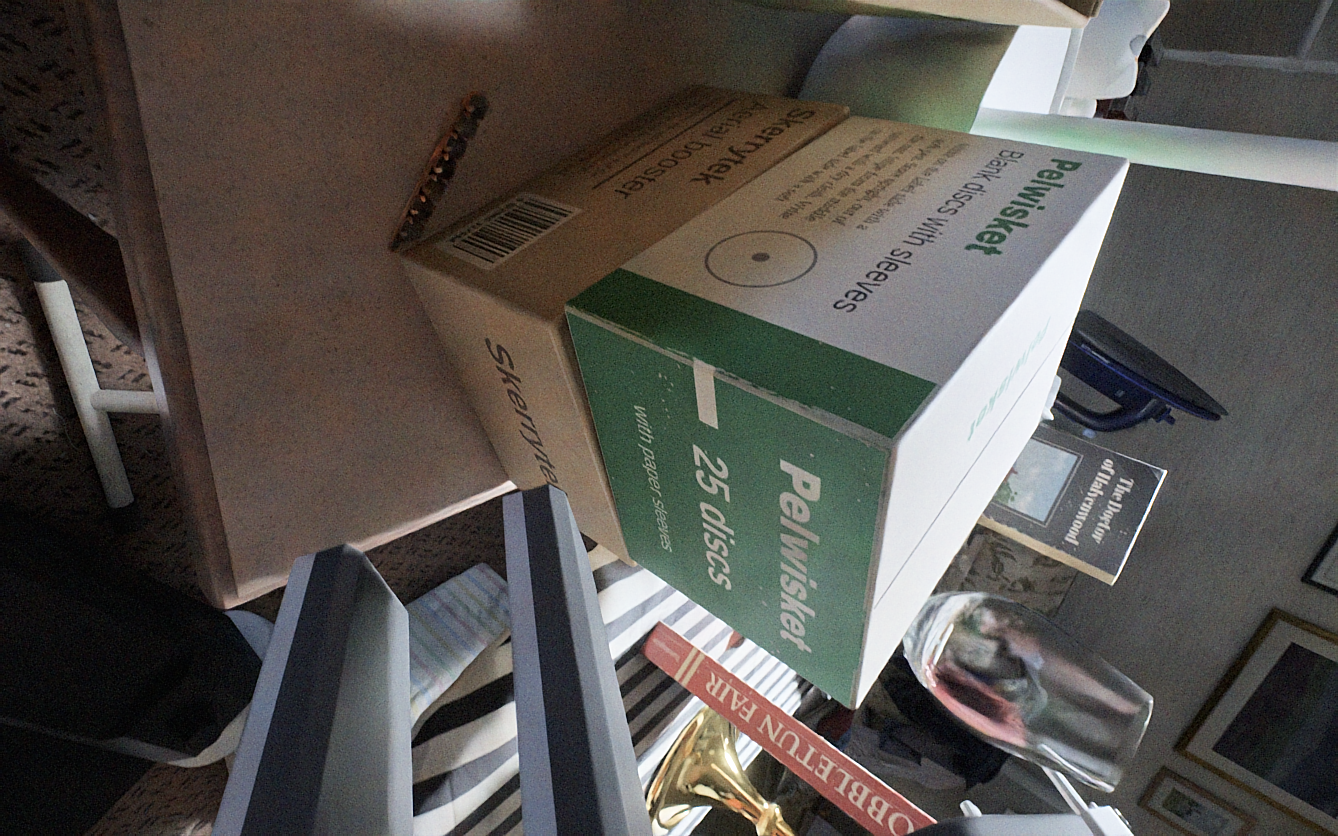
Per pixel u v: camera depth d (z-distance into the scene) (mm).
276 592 1063
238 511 230
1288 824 2068
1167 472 2028
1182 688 2158
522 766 65
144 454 845
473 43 230
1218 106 1741
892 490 146
